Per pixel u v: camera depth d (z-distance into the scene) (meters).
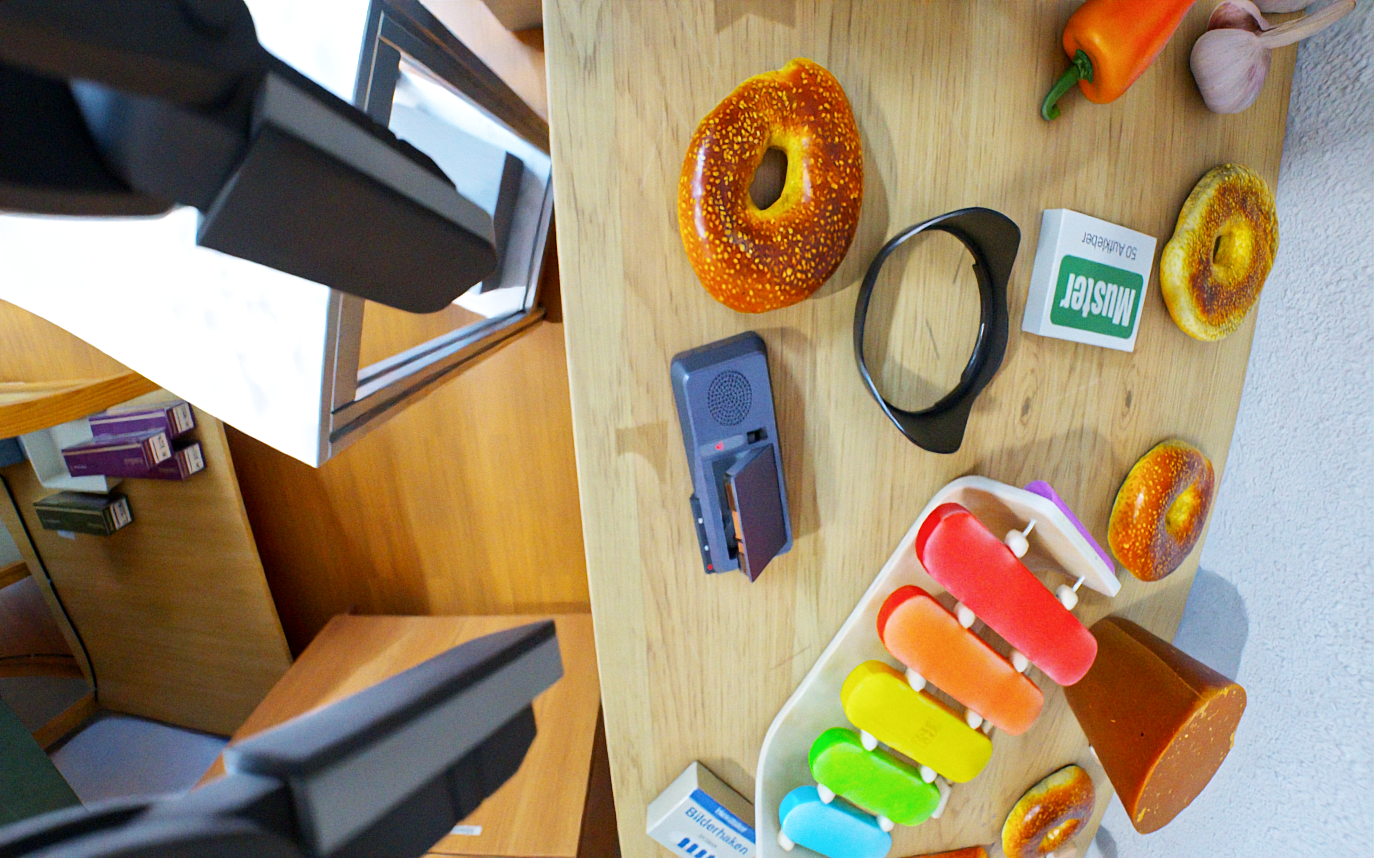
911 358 0.255
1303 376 0.240
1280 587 0.253
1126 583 0.312
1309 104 0.224
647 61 0.211
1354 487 0.209
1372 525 0.201
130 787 0.945
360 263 0.059
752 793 0.333
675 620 0.288
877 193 0.232
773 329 0.246
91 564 0.973
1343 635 0.212
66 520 0.849
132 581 0.992
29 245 0.289
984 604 0.229
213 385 0.335
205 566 0.991
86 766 0.971
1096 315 0.239
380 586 1.226
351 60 0.288
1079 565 0.227
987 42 0.216
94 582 0.987
